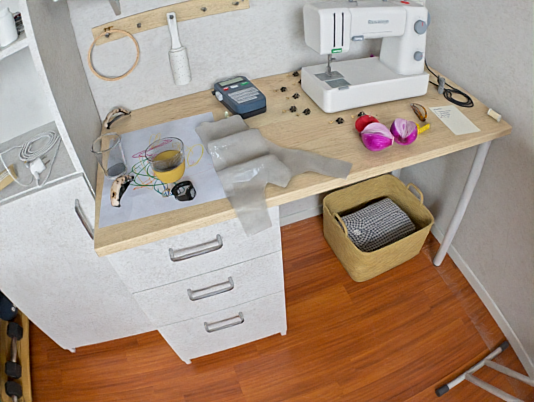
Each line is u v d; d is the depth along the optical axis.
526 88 0.830
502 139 1.011
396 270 1.455
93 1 0.790
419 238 1.370
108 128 0.994
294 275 1.482
